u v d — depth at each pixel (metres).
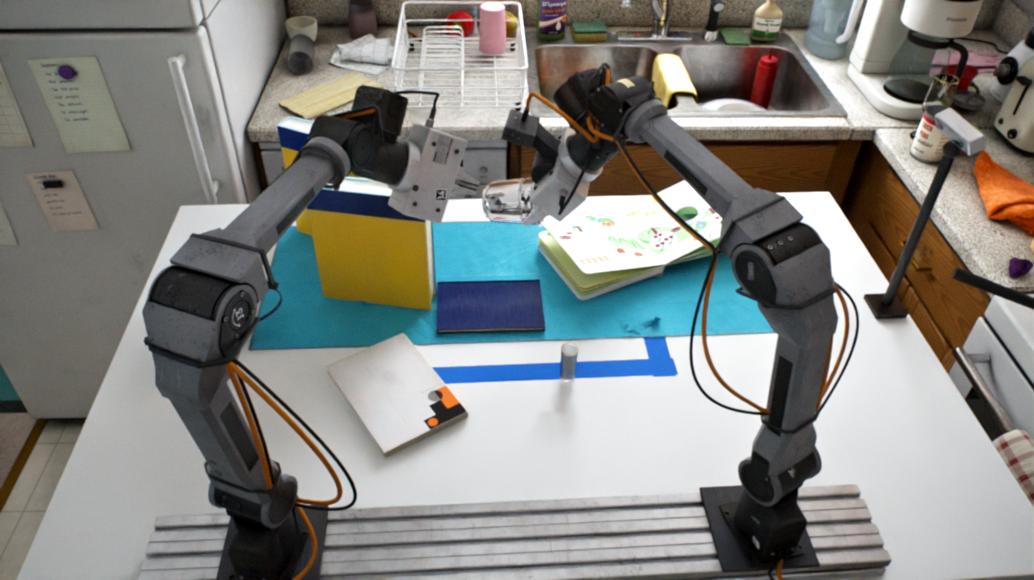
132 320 1.394
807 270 0.821
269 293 1.456
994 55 2.245
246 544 0.920
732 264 0.855
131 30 1.573
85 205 1.811
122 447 1.183
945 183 1.737
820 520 1.067
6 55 1.574
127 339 1.358
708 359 0.888
